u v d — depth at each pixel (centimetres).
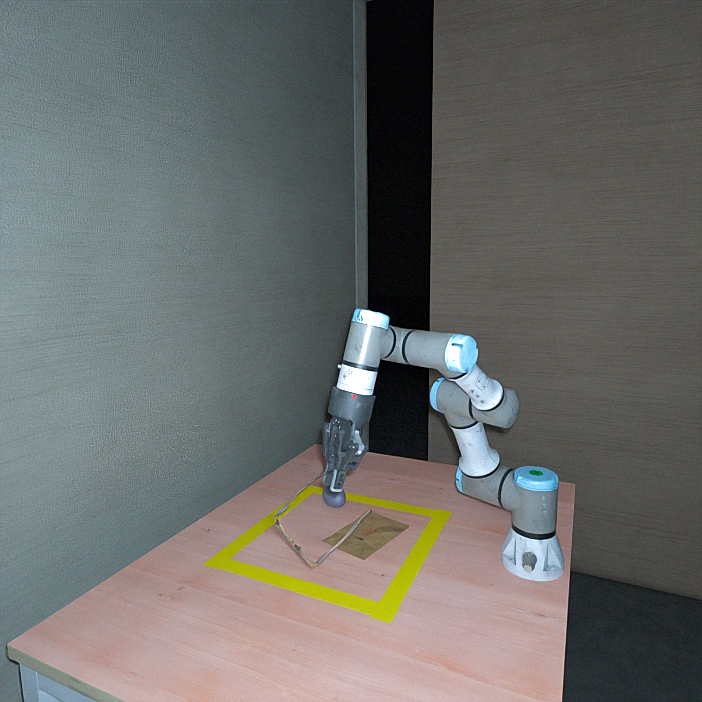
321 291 215.5
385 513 132.4
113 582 104.3
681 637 200.7
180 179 139.8
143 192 128.7
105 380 121.6
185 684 78.3
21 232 102.0
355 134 236.7
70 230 111.4
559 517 129.3
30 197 103.2
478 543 117.5
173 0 134.0
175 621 92.4
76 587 117.7
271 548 116.4
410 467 162.9
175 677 79.7
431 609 94.9
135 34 123.9
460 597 98.3
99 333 119.4
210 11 146.6
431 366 84.7
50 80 105.6
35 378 106.2
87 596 99.9
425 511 133.2
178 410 143.9
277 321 186.7
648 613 214.8
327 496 134.0
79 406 115.8
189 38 139.9
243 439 172.1
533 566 100.4
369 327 83.2
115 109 120.0
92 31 113.5
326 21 206.7
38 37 102.9
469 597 98.3
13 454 103.0
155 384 135.8
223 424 162.1
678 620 210.4
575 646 196.6
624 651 193.8
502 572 106.2
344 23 220.8
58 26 106.5
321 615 93.6
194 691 77.0
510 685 77.5
